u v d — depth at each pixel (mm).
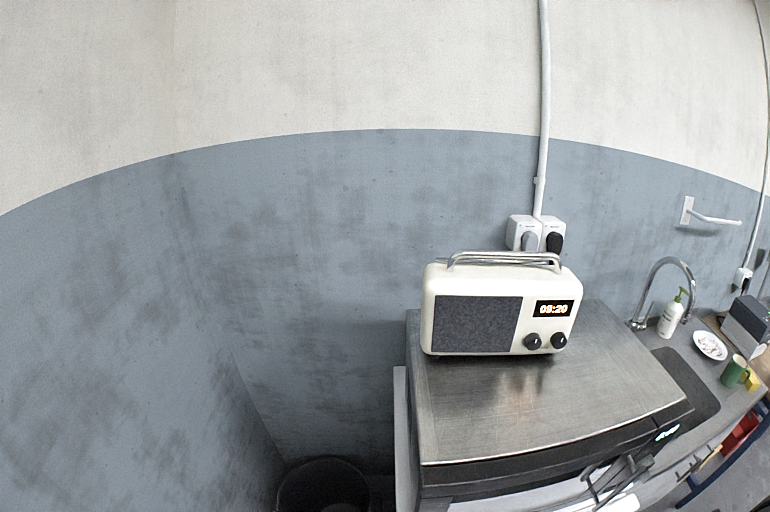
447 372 464
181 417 572
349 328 843
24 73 130
